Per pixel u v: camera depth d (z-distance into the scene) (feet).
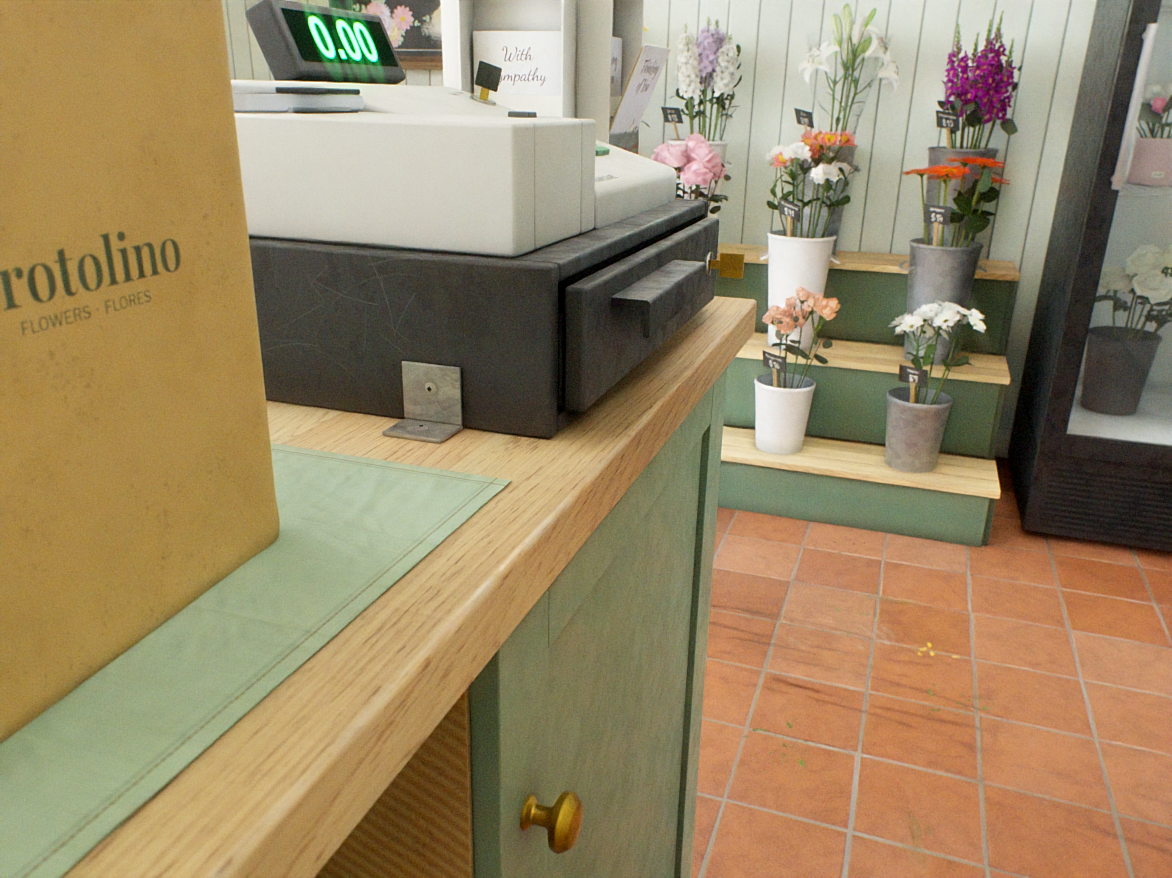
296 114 1.947
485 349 1.848
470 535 1.462
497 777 1.667
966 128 9.551
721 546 8.247
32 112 0.931
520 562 1.411
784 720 5.949
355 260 1.880
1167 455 7.774
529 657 1.723
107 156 1.027
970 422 8.786
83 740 0.985
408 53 11.192
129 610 1.136
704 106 9.700
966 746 5.758
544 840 1.964
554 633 1.845
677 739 3.457
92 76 0.997
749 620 7.080
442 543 1.434
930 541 8.413
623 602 2.433
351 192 1.889
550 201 1.944
